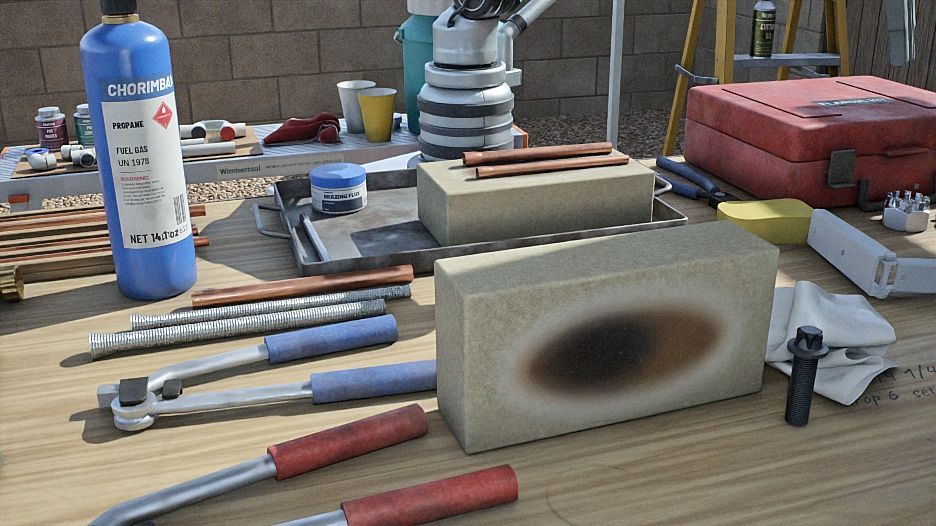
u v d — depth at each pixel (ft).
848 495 1.763
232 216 3.335
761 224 2.994
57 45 12.556
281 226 3.230
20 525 1.690
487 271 1.874
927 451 1.897
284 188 3.479
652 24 15.165
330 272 2.718
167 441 1.960
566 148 3.206
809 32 12.614
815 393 2.129
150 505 1.679
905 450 1.903
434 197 2.990
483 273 1.864
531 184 2.937
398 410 1.944
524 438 1.935
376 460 1.894
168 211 2.564
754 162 3.430
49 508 1.740
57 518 1.711
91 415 2.058
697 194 3.453
